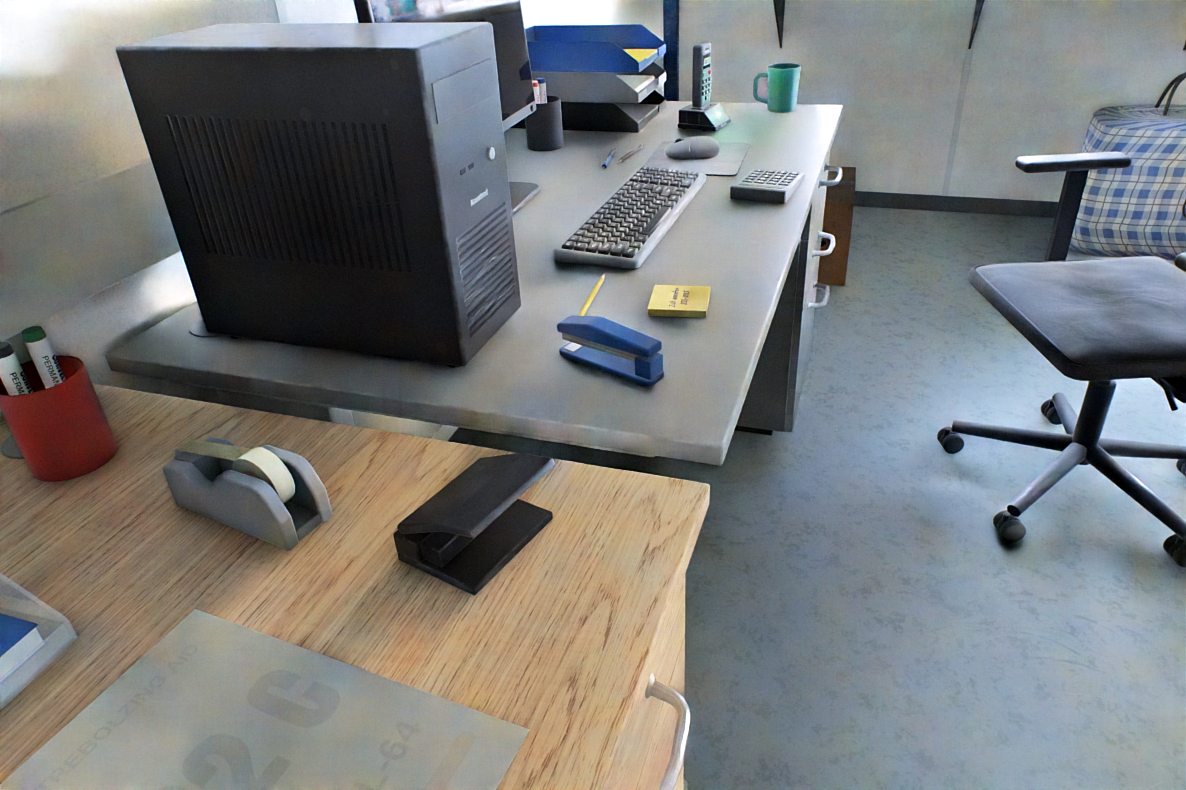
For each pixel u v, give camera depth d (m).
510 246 1.037
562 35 2.087
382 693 0.583
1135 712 1.370
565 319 0.984
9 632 0.619
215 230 0.978
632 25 2.024
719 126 1.868
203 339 1.083
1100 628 1.524
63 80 0.982
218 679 0.601
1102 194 2.844
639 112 2.024
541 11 2.245
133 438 0.885
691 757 1.338
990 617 1.559
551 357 0.996
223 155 0.919
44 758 0.551
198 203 0.966
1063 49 3.019
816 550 1.736
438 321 0.939
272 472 0.713
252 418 0.909
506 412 0.895
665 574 0.672
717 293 1.129
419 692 0.582
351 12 1.476
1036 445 1.873
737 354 0.981
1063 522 1.774
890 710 1.396
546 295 1.150
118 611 0.666
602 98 1.880
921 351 2.438
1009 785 1.272
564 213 1.441
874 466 1.974
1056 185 3.252
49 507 0.788
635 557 0.691
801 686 1.446
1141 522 1.763
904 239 3.191
